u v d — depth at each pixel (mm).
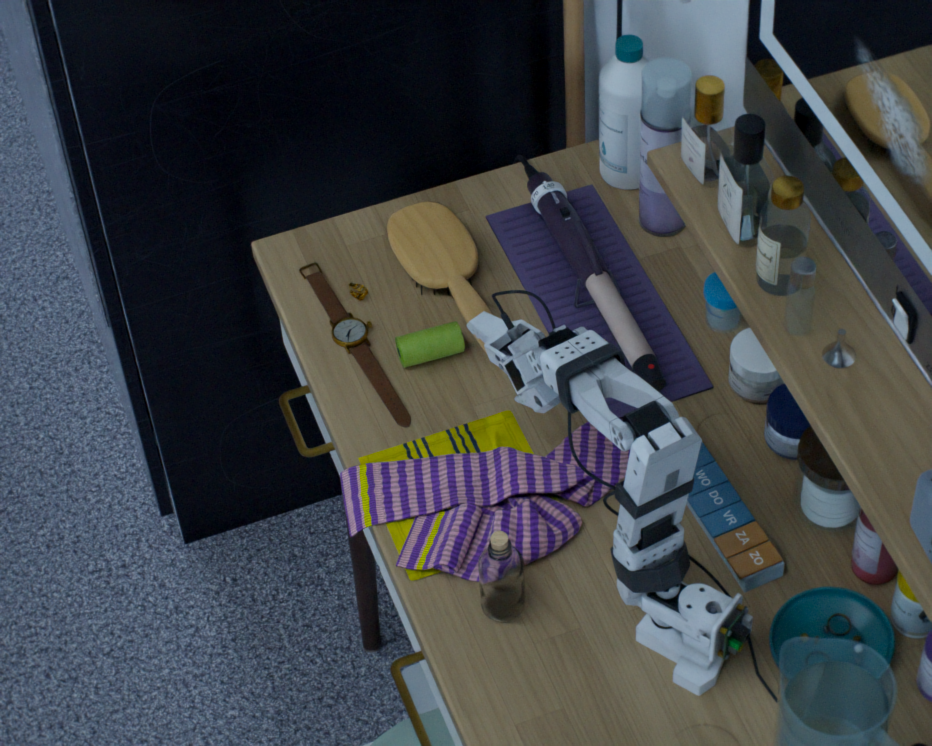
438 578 1836
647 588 1722
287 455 2746
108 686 2659
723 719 1724
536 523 1833
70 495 2871
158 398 2577
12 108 3419
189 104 2256
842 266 1830
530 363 1734
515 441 1933
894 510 1650
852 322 1785
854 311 1794
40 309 3109
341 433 1951
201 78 2236
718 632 1697
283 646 2689
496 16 2324
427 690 2606
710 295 1973
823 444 1717
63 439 2939
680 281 2056
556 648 1781
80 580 2774
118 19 2138
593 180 2157
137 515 2842
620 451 1914
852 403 1726
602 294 1992
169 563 2786
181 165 2316
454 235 2074
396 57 2315
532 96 2434
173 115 2259
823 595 1786
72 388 3001
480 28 2328
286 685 2649
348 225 2132
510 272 2076
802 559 1828
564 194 2094
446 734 2049
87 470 2899
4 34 3298
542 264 2076
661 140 1997
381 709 2618
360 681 2648
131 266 2399
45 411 2975
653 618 1764
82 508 2855
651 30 2156
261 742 2594
